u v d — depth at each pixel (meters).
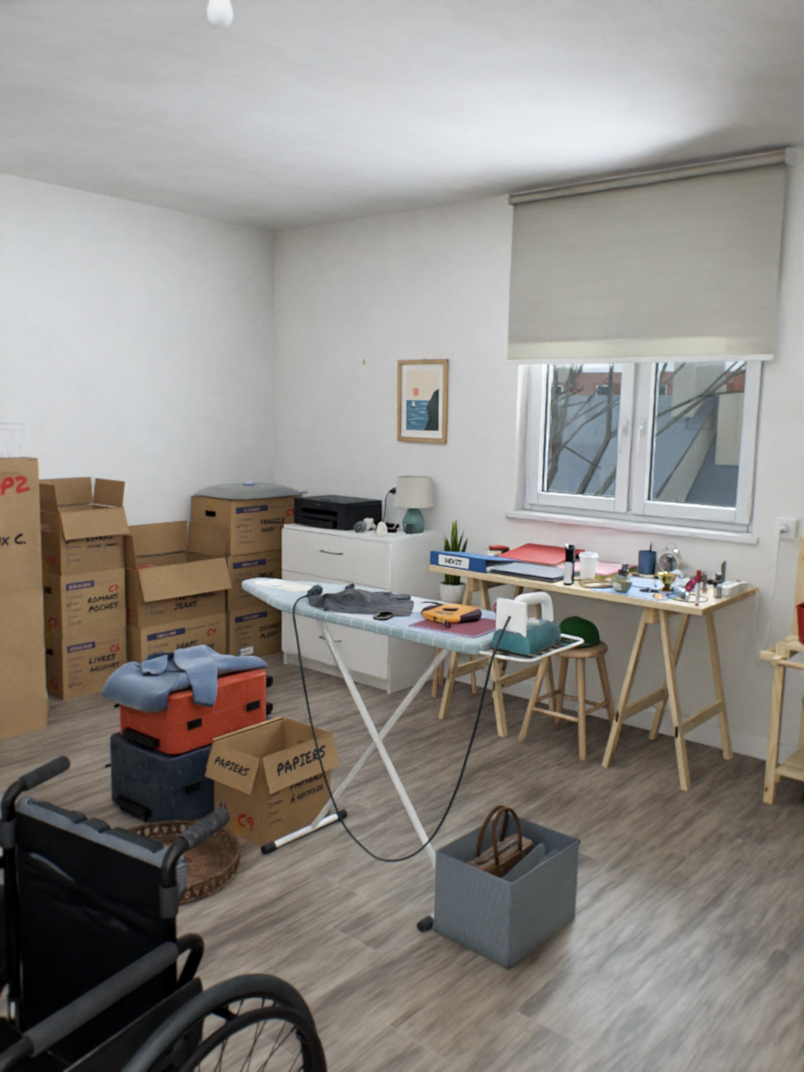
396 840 3.081
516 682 4.218
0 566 3.834
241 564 5.128
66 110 3.322
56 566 4.390
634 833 3.171
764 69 2.787
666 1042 2.116
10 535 3.853
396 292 4.956
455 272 4.691
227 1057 2.036
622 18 2.450
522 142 3.592
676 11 2.401
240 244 5.345
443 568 4.140
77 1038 1.483
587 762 3.809
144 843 1.378
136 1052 1.235
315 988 2.285
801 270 3.611
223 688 3.245
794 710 3.789
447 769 3.702
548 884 2.487
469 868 2.434
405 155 3.811
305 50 2.717
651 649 4.180
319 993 2.266
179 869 1.338
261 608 5.275
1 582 3.845
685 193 3.840
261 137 3.601
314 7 2.424
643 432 4.163
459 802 3.392
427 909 2.658
